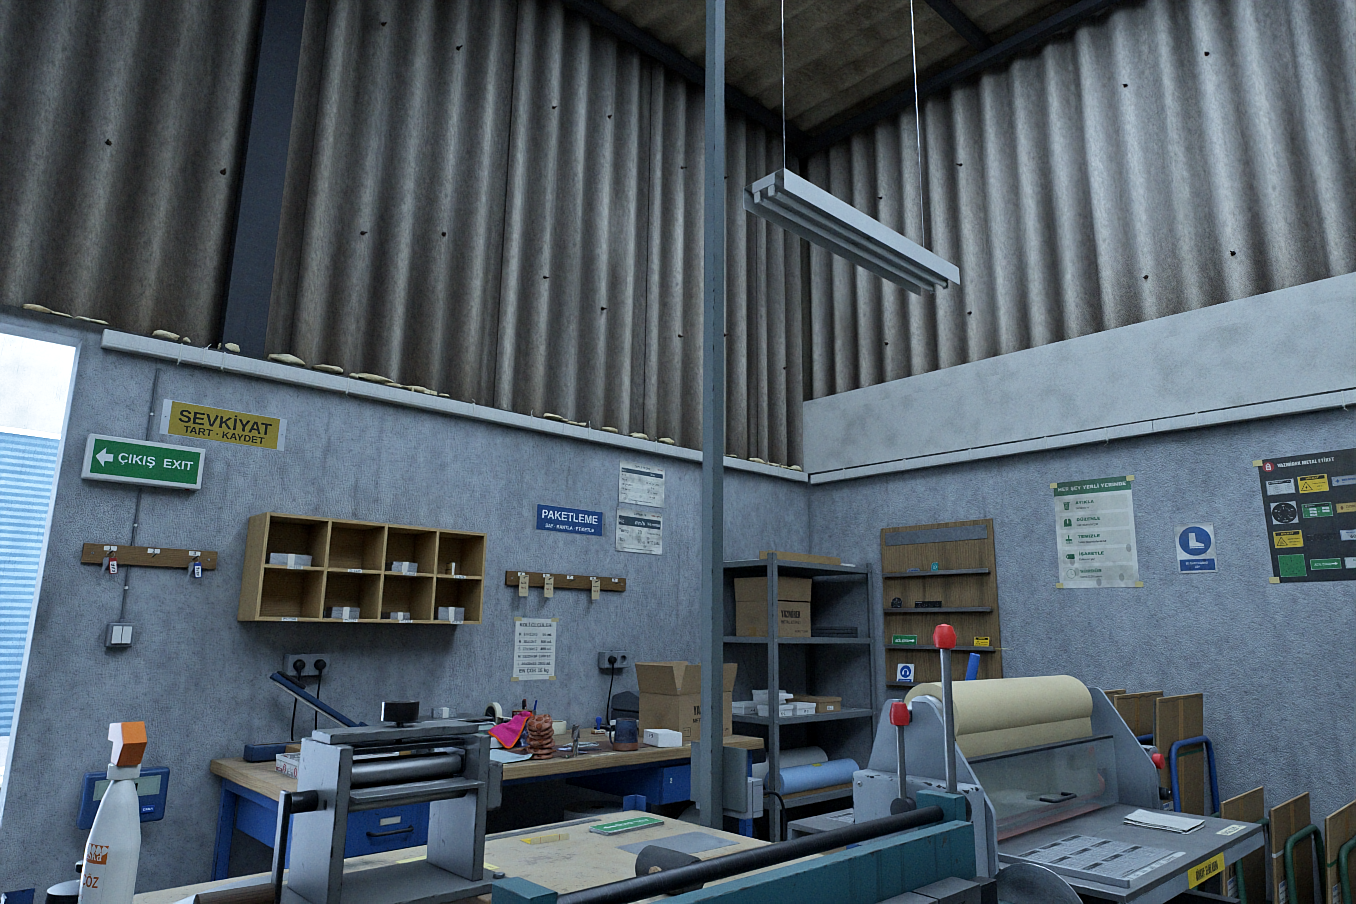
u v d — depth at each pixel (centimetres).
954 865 114.7
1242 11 384.9
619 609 407.6
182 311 301.9
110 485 273.6
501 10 419.1
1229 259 373.1
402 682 329.9
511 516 374.1
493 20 411.2
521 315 403.0
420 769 106.9
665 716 347.1
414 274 367.7
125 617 271.3
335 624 315.7
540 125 424.8
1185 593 362.2
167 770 263.6
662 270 472.5
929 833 112.9
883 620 468.0
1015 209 456.7
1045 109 451.2
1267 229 366.1
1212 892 339.2
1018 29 466.9
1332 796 316.6
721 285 196.3
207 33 322.2
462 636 349.9
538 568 379.7
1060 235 431.8
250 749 275.7
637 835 161.9
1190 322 377.0
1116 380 396.5
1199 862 150.7
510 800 354.1
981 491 437.3
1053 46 450.8
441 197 377.7
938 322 475.3
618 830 162.9
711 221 198.5
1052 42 451.3
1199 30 397.1
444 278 373.0
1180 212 390.4
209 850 277.9
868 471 485.5
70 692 258.9
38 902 246.8
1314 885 316.5
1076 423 407.1
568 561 391.4
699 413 470.1
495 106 408.5
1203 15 396.4
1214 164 384.1
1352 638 319.3
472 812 108.2
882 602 470.2
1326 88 357.7
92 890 99.4
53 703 255.7
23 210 271.0
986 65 470.3
